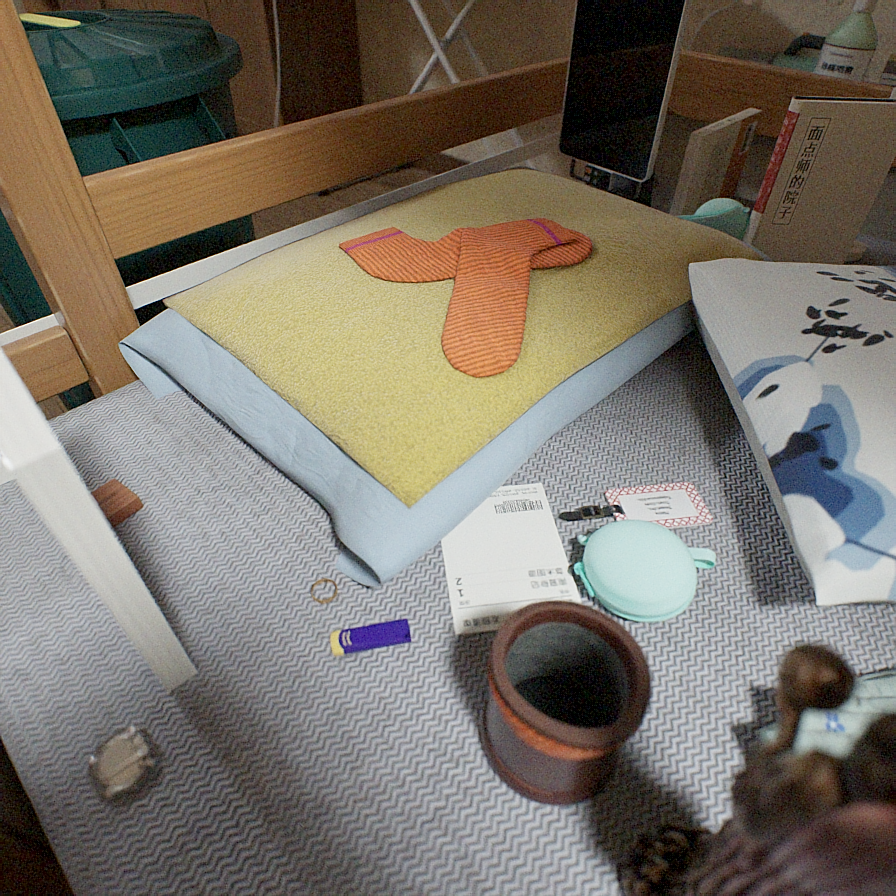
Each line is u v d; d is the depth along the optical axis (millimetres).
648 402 673
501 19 1681
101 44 727
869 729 155
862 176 797
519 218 713
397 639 453
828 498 450
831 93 964
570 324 588
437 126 895
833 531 433
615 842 365
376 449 493
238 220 969
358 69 2151
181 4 2132
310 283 623
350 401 526
